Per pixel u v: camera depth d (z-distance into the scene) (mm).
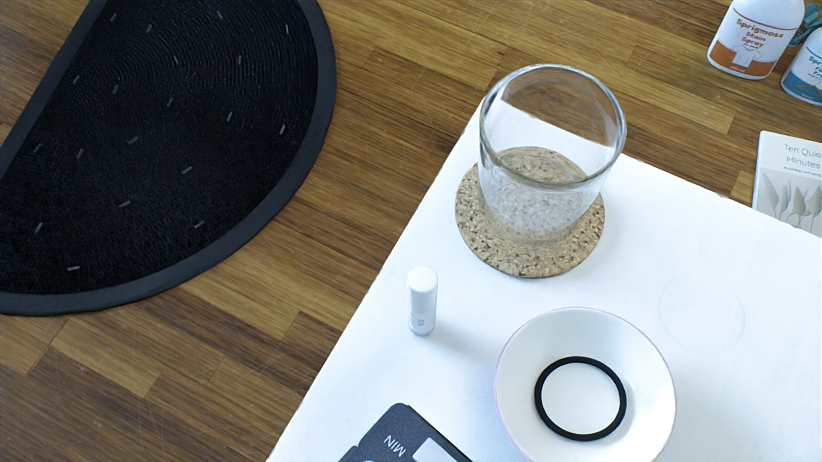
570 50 1270
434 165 1173
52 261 1100
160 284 1079
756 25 1147
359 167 1172
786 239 506
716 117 1212
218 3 1308
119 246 1110
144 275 1090
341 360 470
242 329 1059
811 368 468
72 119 1205
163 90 1224
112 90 1229
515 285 491
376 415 455
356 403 458
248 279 1091
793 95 1224
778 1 1106
